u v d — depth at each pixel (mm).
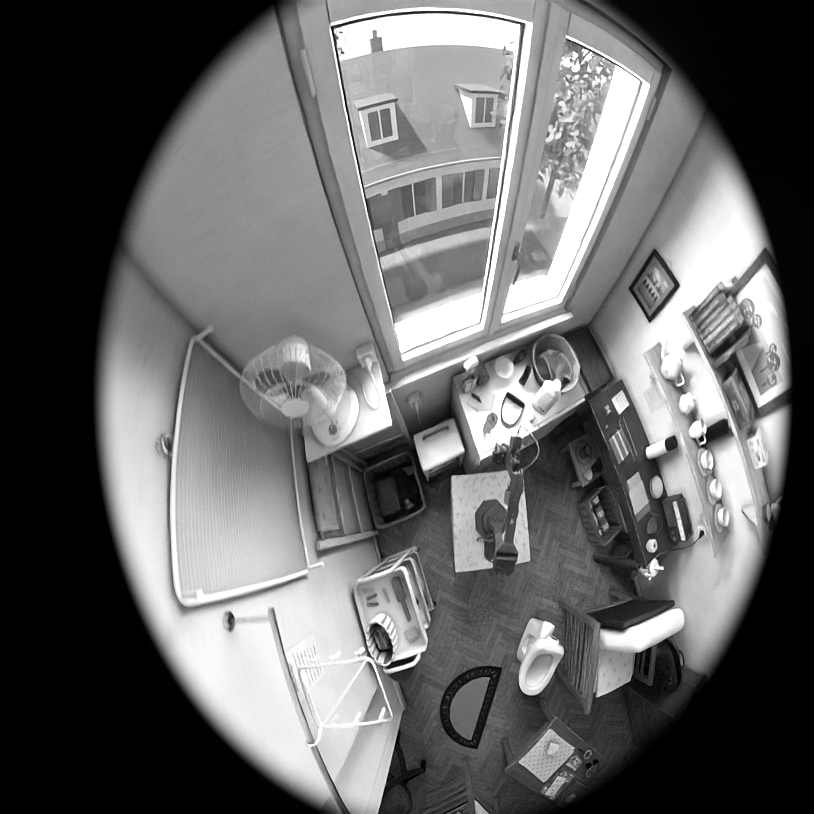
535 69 324
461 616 1529
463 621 1514
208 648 227
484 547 1227
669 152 507
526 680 1164
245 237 387
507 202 634
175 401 347
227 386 562
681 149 486
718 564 663
